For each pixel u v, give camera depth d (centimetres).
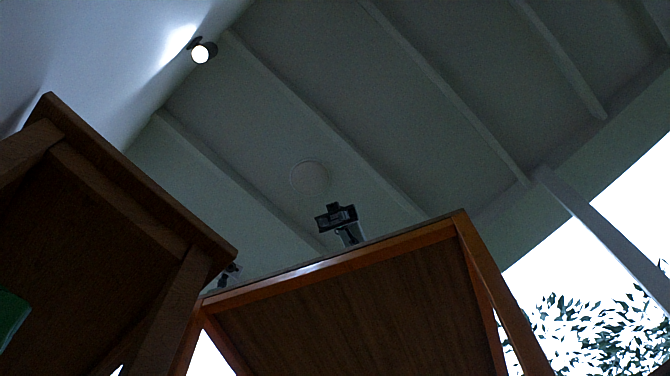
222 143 259.6
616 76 239.6
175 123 248.6
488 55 237.4
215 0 144.9
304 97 246.0
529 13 215.3
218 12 167.8
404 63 240.3
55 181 77.7
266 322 94.6
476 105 249.2
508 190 268.4
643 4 210.3
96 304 89.3
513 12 227.3
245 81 244.8
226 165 261.7
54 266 85.5
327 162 264.1
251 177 268.2
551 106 248.3
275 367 100.1
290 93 234.7
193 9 129.0
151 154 262.4
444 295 91.5
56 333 93.3
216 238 83.4
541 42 230.5
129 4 80.0
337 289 90.9
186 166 265.5
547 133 255.1
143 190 78.3
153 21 103.4
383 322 94.4
